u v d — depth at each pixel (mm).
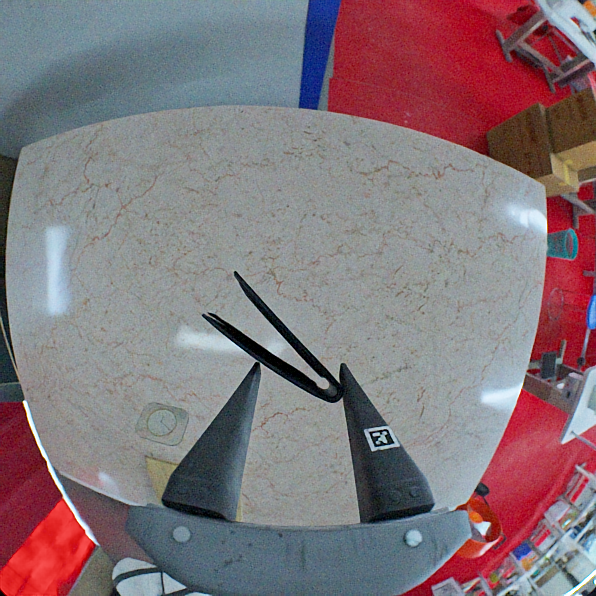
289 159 501
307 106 1119
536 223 542
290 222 517
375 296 544
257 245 520
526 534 2265
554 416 1728
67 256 497
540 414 1692
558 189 976
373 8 1169
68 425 555
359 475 91
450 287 550
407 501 66
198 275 522
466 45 1225
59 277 501
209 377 550
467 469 638
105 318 522
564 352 1617
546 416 1709
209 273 522
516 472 1797
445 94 1297
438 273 545
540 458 1817
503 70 1258
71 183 473
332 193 514
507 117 1325
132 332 529
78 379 537
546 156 861
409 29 1207
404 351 563
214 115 478
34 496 1140
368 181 513
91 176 476
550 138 818
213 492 72
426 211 526
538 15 607
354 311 545
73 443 564
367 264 535
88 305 515
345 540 51
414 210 525
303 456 587
